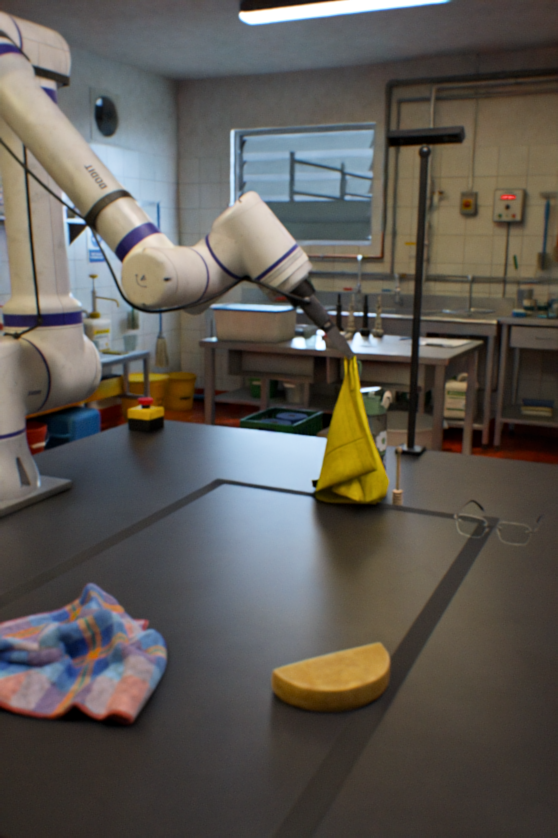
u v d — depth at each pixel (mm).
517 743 807
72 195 1368
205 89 6497
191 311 1478
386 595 1143
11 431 1499
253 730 824
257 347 3902
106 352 5402
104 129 5825
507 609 1103
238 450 1926
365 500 1485
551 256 5594
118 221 1339
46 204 1579
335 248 6267
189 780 746
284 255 1391
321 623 1056
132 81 6074
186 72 6256
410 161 5894
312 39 5195
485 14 4586
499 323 5336
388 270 6116
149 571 1216
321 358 3946
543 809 713
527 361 5795
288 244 1399
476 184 5722
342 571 1224
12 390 1491
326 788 737
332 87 6044
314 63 5892
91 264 5862
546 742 809
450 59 5643
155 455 1873
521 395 5857
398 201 5986
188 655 971
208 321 6204
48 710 847
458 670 944
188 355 7034
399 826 690
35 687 868
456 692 897
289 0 4267
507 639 1019
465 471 1770
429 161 5741
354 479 1488
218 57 5734
